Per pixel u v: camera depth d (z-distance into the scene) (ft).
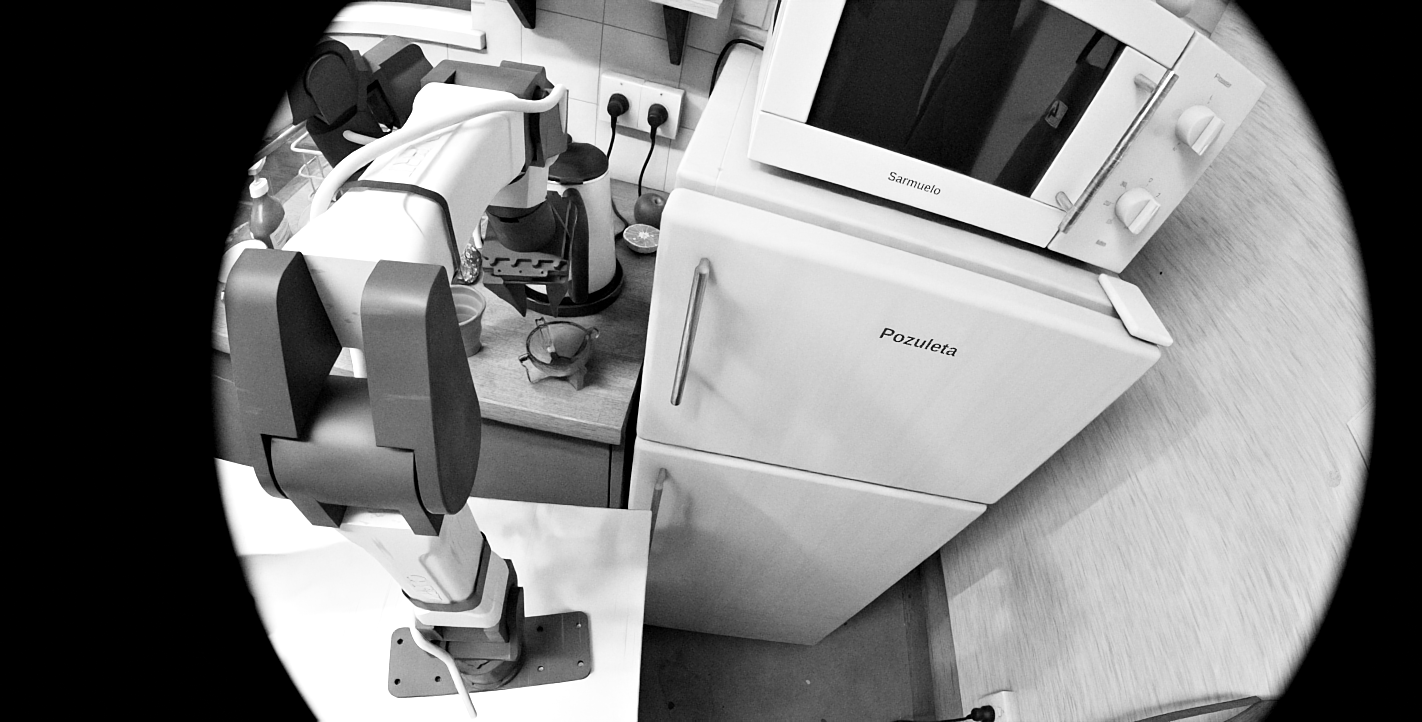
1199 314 2.472
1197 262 2.533
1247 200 2.265
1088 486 3.002
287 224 2.151
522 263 1.539
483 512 1.884
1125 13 1.223
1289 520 1.807
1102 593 2.698
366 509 0.772
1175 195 1.635
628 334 2.552
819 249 1.474
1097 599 2.720
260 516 1.558
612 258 2.548
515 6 2.416
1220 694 1.871
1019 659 3.192
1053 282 1.768
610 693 1.627
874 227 1.631
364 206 0.664
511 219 1.389
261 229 1.956
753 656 4.472
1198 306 2.486
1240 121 1.415
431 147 0.795
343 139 1.197
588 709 1.574
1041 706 2.888
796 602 3.654
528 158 1.129
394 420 0.633
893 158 1.573
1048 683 2.892
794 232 1.485
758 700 4.238
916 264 1.574
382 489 0.670
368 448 0.652
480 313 2.042
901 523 2.683
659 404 1.996
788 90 1.420
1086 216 1.714
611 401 2.264
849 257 1.493
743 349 1.756
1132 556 2.568
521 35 2.729
